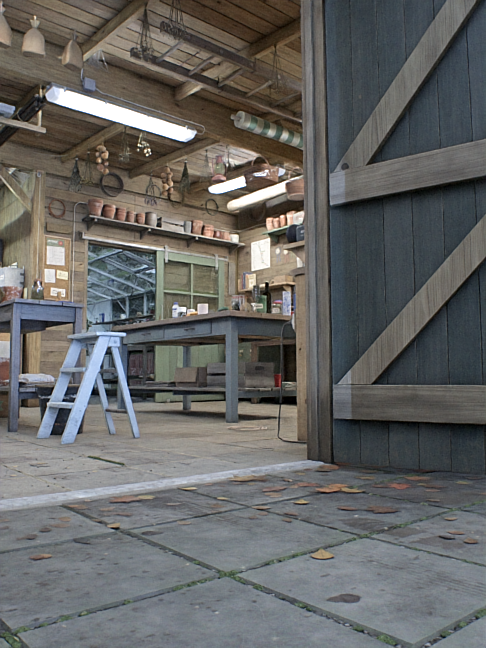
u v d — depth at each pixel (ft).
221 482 5.838
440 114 6.393
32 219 21.186
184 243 25.685
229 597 2.778
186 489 5.514
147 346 27.789
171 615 2.565
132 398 29.132
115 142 20.598
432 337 6.285
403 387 6.344
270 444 9.262
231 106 17.083
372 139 6.770
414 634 2.349
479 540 3.720
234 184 23.114
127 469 6.748
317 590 2.867
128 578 3.044
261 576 3.080
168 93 15.864
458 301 6.146
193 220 25.444
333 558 3.384
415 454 6.306
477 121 6.148
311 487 5.583
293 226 8.363
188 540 3.770
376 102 6.863
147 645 2.272
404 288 6.510
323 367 7.284
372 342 6.693
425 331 6.335
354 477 6.132
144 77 15.400
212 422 13.797
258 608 2.644
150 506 4.775
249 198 24.318
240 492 5.360
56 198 22.013
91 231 22.847
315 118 7.618
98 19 12.628
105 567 3.221
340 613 2.577
